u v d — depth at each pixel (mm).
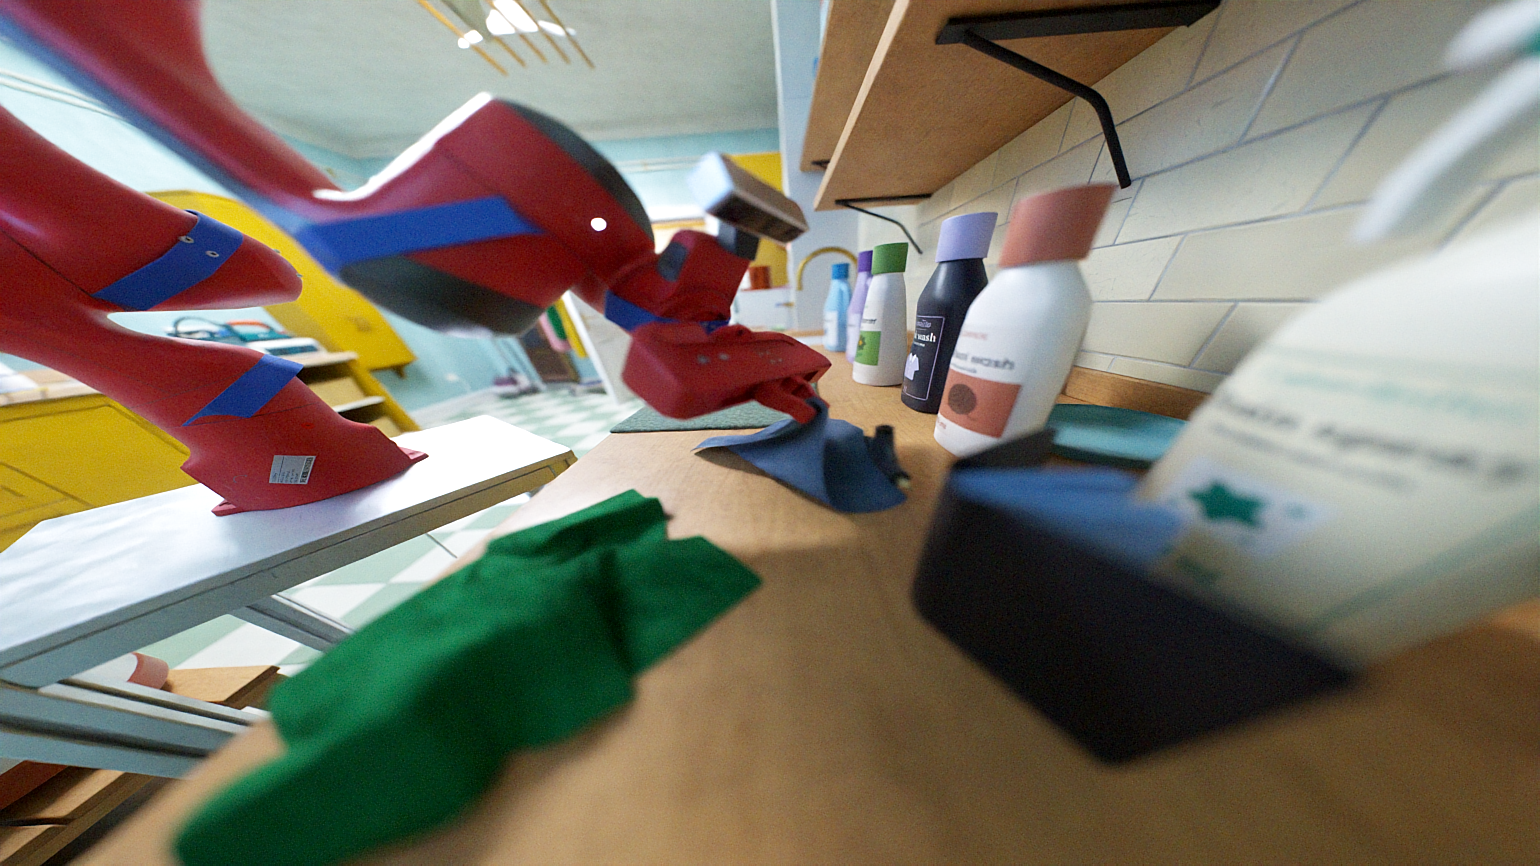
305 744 108
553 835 95
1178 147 299
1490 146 88
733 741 113
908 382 413
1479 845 84
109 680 275
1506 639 128
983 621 116
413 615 168
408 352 2716
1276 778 97
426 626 131
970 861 86
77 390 1262
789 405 240
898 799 97
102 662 255
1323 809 91
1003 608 106
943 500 114
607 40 1787
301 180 161
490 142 159
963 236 305
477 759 104
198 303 322
